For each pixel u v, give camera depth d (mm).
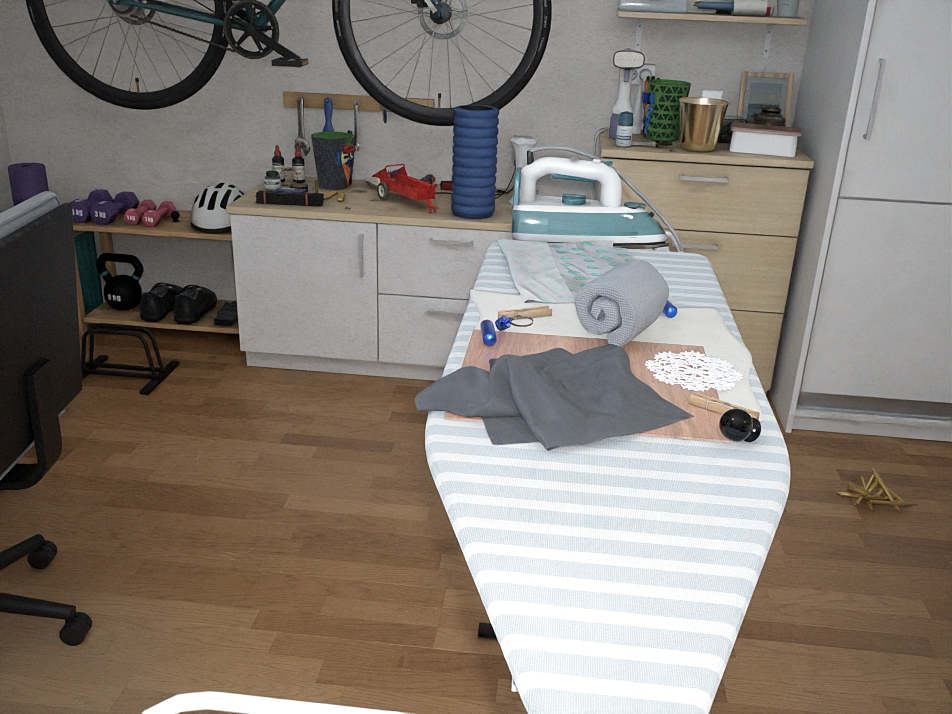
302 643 1890
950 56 2403
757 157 2692
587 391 946
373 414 2856
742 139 2742
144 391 2918
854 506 2460
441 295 2914
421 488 2465
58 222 1660
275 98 3223
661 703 561
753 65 3007
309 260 2916
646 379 999
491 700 1763
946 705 1794
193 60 3201
